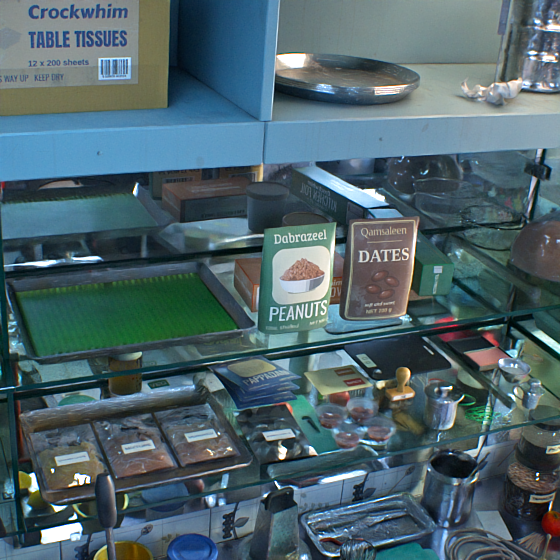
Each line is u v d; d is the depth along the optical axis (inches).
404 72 64.90
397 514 93.37
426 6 73.13
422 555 86.93
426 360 81.88
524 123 60.96
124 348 56.99
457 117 58.43
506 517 95.27
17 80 49.67
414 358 82.08
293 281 60.70
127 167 50.50
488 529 93.22
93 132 48.82
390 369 79.88
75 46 50.32
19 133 47.25
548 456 91.91
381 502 94.42
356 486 94.41
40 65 49.89
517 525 94.14
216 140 52.06
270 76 51.84
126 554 81.75
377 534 91.25
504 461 102.98
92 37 50.53
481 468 101.77
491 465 102.29
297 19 68.98
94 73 51.46
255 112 53.29
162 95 53.89
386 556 86.47
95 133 48.89
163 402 72.98
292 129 53.80
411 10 72.72
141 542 85.44
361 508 93.52
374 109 58.05
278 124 53.28
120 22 50.88
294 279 60.70
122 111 52.90
